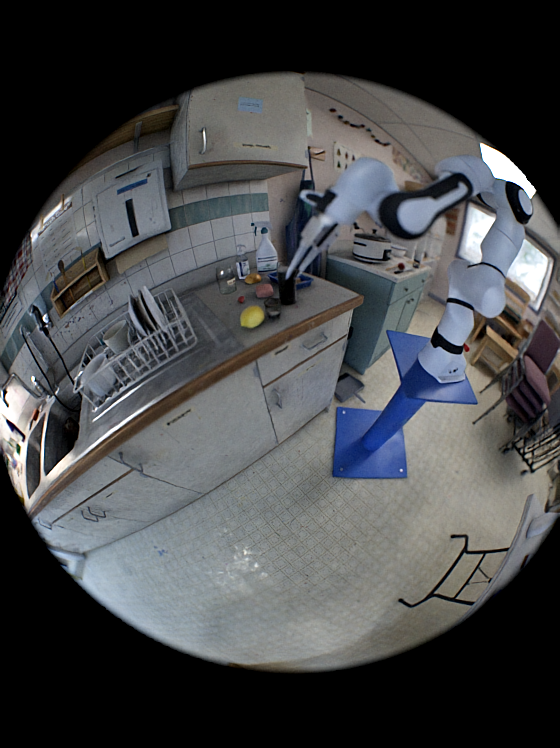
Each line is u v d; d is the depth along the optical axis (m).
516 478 0.619
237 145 0.233
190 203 0.482
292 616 0.373
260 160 0.314
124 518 0.451
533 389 0.554
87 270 0.299
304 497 0.950
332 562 0.655
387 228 0.238
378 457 1.076
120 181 0.161
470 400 0.448
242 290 0.707
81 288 0.343
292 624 0.317
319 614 0.378
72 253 0.224
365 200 0.244
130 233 0.346
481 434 1.049
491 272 0.222
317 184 0.739
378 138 0.515
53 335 0.302
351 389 1.467
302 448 1.166
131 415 0.320
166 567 0.512
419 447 1.094
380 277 0.962
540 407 0.458
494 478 0.743
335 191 0.240
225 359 0.435
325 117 0.308
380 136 0.494
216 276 0.796
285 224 0.845
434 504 0.792
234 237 0.730
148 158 0.183
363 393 1.441
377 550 0.669
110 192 0.166
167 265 0.607
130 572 0.344
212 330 0.518
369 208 0.265
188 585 0.455
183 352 0.443
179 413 0.436
